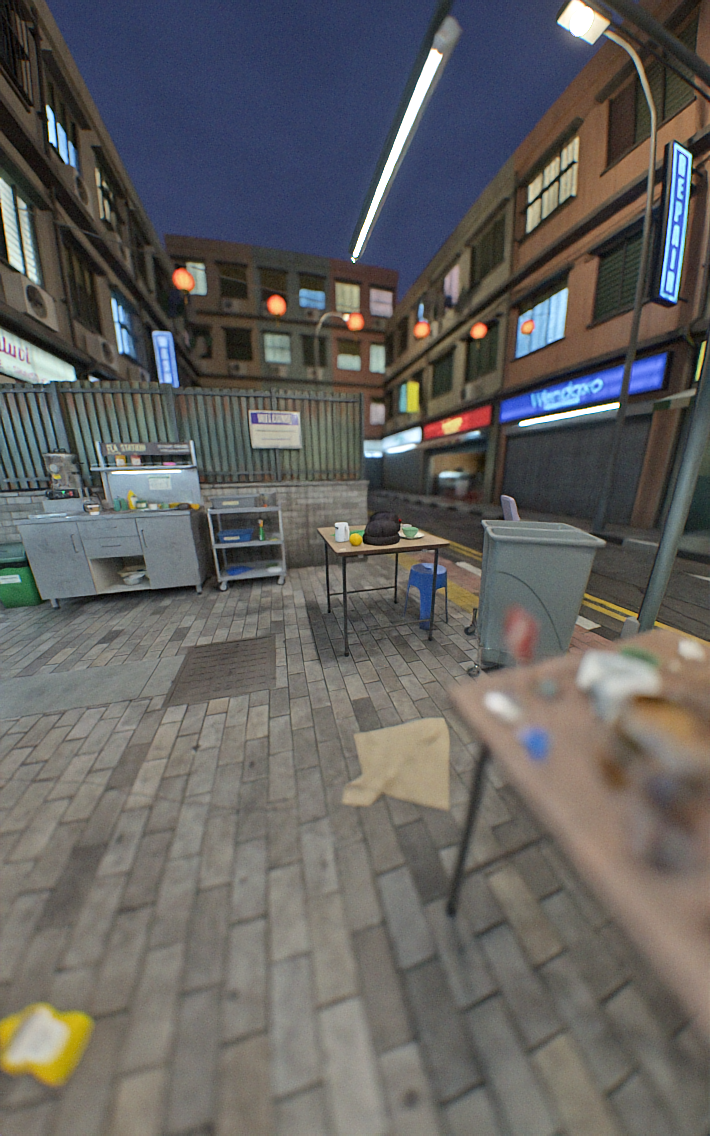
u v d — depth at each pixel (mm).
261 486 3310
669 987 205
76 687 1573
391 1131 409
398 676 1685
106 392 2733
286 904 747
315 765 1158
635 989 554
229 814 975
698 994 189
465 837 619
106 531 2451
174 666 1774
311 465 3520
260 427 3178
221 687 1603
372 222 1630
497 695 532
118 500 2650
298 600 2732
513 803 994
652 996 537
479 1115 419
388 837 907
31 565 2350
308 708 1452
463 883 784
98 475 2902
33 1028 475
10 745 1195
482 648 1582
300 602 2688
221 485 3166
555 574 1358
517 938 667
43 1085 430
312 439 3429
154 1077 459
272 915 724
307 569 3636
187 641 2052
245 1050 504
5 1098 411
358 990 595
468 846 626
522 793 379
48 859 812
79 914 699
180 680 1655
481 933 682
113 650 1937
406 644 2004
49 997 546
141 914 711
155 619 2376
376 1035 527
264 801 1017
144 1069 468
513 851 723
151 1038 509
